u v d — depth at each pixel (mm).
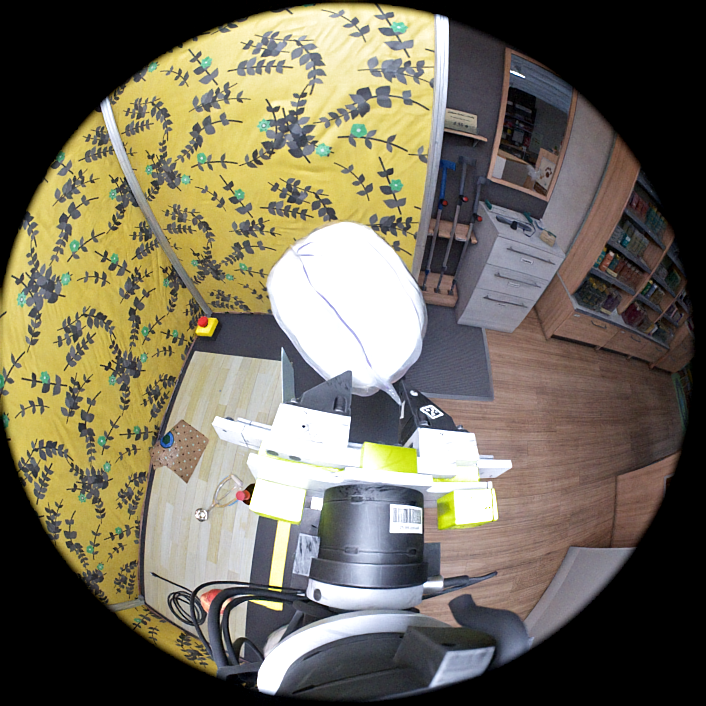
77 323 304
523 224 1049
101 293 370
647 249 628
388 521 88
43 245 155
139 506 457
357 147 340
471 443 133
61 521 149
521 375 1431
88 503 267
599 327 1210
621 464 887
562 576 559
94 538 232
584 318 1209
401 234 508
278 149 349
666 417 864
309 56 170
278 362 729
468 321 1630
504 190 1061
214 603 52
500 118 656
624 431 1022
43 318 199
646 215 428
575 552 625
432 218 1403
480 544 908
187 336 757
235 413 646
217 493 521
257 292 743
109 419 410
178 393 684
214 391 685
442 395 1404
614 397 1207
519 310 1386
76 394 306
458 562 871
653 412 981
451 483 112
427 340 1616
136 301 501
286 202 463
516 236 968
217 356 752
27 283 136
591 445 1064
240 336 792
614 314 1128
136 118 196
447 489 109
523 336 1600
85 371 339
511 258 1078
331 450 118
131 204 381
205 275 692
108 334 410
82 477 274
